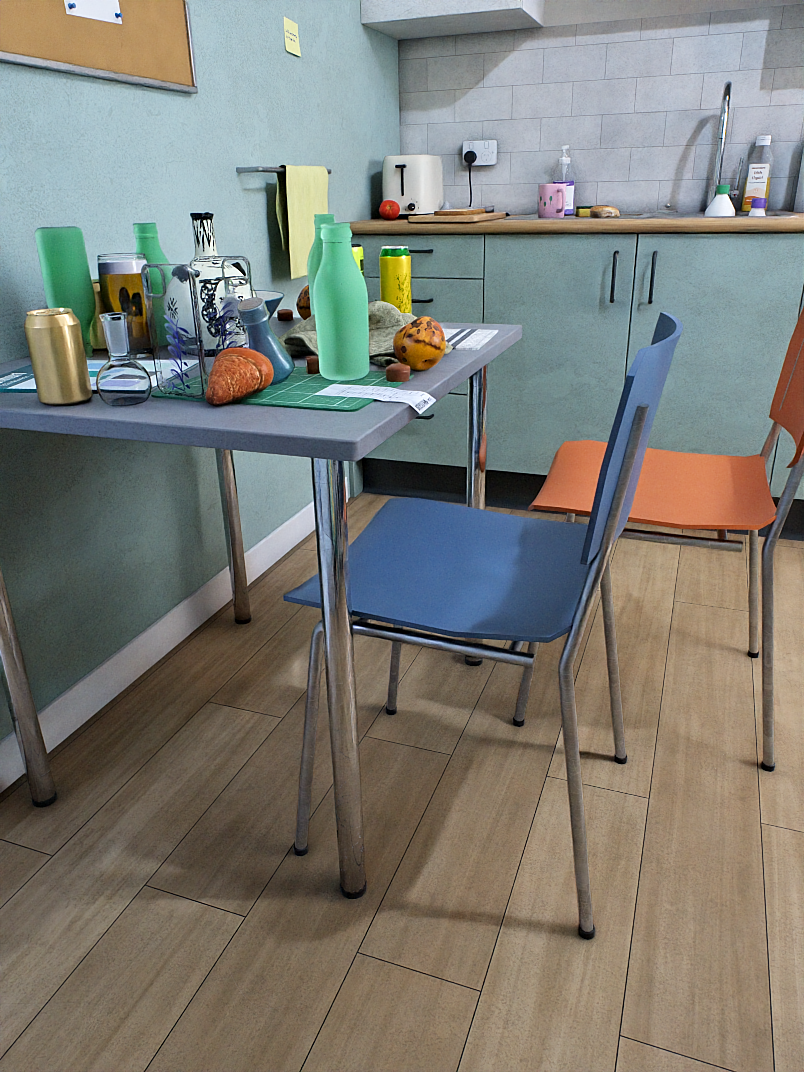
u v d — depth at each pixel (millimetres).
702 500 1476
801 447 1240
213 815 1377
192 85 1709
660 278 2192
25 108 1328
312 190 2117
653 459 1667
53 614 1526
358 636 1923
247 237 1999
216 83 1805
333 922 1170
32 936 1159
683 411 2303
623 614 1994
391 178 2555
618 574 2201
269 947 1134
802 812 1354
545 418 2453
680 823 1337
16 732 1346
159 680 1766
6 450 1375
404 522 1369
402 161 2530
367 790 1427
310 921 1173
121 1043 1009
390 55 2681
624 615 1989
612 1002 1046
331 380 1116
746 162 2504
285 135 2111
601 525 932
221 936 1152
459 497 2741
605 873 1243
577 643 1001
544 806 1381
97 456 1587
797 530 2394
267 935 1152
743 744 1522
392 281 1460
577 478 1574
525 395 2448
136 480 1708
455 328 1532
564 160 2618
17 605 1439
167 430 934
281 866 1270
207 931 1160
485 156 2735
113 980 1091
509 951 1119
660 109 2531
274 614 2032
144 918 1184
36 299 1397
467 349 1322
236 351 1004
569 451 1712
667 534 1376
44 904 1211
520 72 2628
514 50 2611
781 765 1465
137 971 1103
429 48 2696
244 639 1921
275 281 2152
